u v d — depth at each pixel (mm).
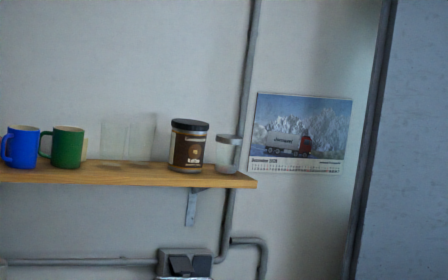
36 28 2507
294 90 2867
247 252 2908
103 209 2684
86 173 2453
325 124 2930
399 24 2619
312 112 2902
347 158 2994
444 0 2659
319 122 2919
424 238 2787
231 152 2819
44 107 2557
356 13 2906
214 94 2760
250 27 2766
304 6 2827
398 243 2756
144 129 2690
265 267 2915
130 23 2613
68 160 2467
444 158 2760
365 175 2704
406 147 2703
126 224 2723
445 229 2810
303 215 2966
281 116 2860
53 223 2630
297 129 2891
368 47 2948
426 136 2722
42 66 2533
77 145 2471
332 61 2903
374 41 2953
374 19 2938
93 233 2686
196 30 2698
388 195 2712
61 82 2563
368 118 2676
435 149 2742
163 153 2728
